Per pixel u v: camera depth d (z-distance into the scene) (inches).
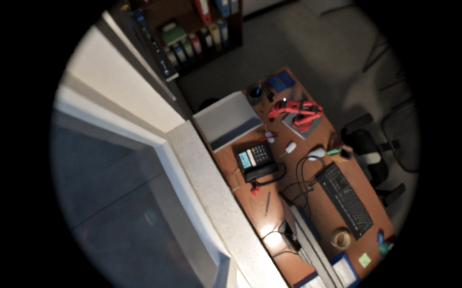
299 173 36.15
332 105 70.19
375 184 45.27
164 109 23.90
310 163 36.47
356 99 70.36
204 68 76.07
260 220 34.58
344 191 34.11
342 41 76.81
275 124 38.52
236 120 38.83
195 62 72.82
